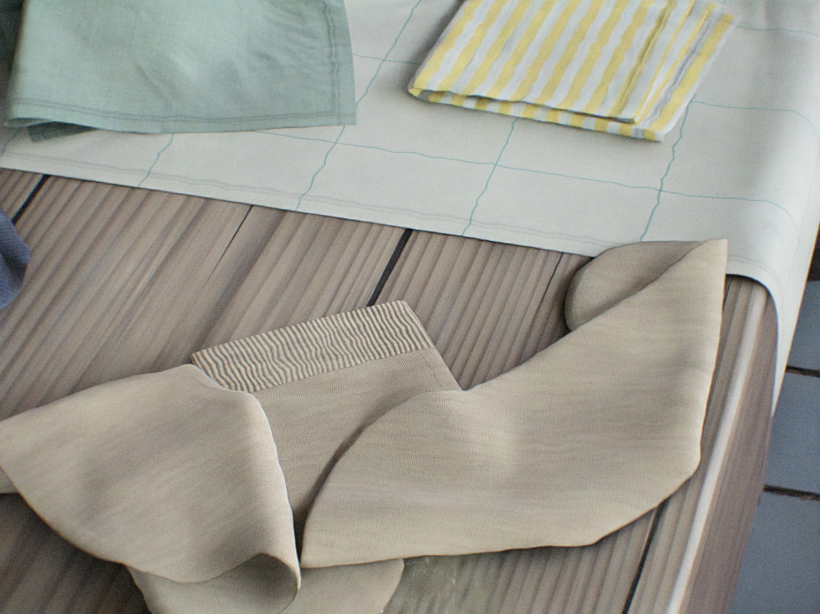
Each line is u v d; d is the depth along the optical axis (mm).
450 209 824
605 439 706
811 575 1414
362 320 768
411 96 891
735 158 845
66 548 681
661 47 910
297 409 730
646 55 905
